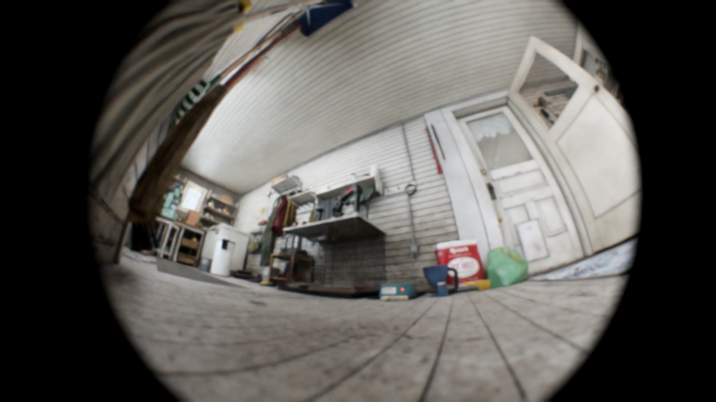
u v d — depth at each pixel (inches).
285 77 67.87
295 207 110.62
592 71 33.40
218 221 145.26
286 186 120.72
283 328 11.61
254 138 101.22
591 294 6.07
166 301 8.54
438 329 11.56
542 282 21.57
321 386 4.37
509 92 63.31
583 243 32.70
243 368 4.41
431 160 75.76
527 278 33.18
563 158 40.53
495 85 67.76
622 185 17.67
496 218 51.11
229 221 156.28
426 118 86.76
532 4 27.41
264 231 111.28
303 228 60.69
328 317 18.08
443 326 12.19
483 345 6.64
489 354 5.43
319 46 56.85
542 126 48.35
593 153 27.57
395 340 10.17
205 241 115.50
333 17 38.17
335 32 52.10
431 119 84.74
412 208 70.60
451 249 47.70
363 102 83.60
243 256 113.02
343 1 34.70
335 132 102.15
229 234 107.74
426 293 51.55
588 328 2.94
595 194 28.06
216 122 84.50
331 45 56.89
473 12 39.95
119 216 9.90
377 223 75.68
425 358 6.69
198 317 8.47
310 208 101.05
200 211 127.78
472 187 60.92
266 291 43.29
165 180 7.63
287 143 108.27
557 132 41.39
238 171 133.07
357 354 7.80
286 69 64.38
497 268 36.46
